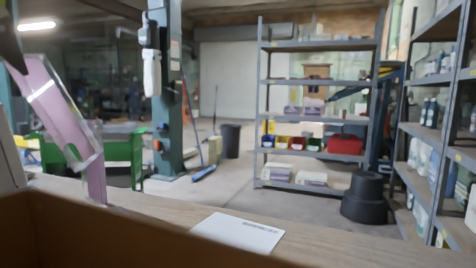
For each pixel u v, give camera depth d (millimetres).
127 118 9411
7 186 536
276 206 2640
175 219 472
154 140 3397
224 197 2833
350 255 378
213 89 10748
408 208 2334
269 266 142
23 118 4559
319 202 2759
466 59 1266
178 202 544
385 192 3077
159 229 173
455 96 1277
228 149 4396
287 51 3142
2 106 513
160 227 173
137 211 499
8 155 529
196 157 4482
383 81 3349
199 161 4236
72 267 224
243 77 10221
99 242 203
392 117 5224
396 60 4605
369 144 2587
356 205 2339
